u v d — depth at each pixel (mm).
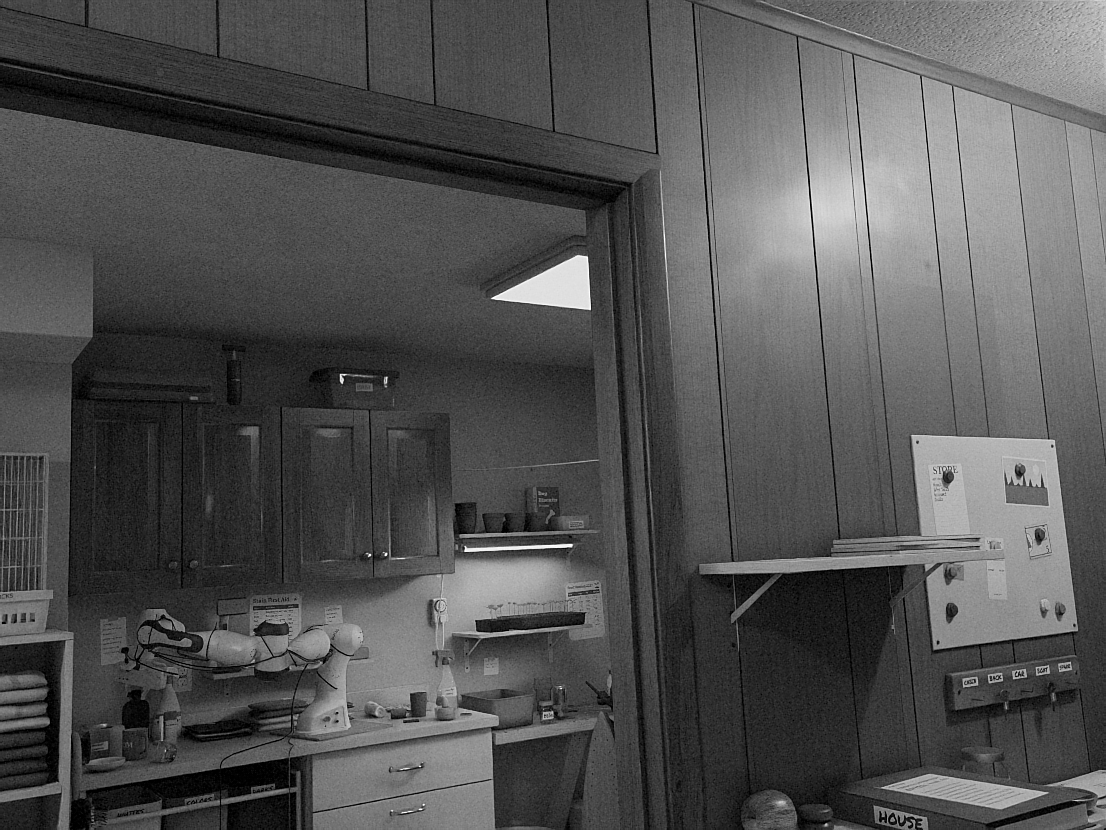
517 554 4932
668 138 1717
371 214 2858
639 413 1609
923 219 2060
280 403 4407
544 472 5081
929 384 1997
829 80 1963
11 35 1176
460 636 4612
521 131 1539
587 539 5163
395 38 1459
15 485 3203
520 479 5000
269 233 2977
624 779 1612
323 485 4128
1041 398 2191
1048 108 2350
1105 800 1881
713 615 1623
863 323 1918
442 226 2988
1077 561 2175
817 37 1952
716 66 1803
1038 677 2022
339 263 3299
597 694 4672
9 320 2884
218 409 3945
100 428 3716
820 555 1770
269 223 2893
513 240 3151
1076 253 2344
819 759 1701
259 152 1448
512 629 4683
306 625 4332
